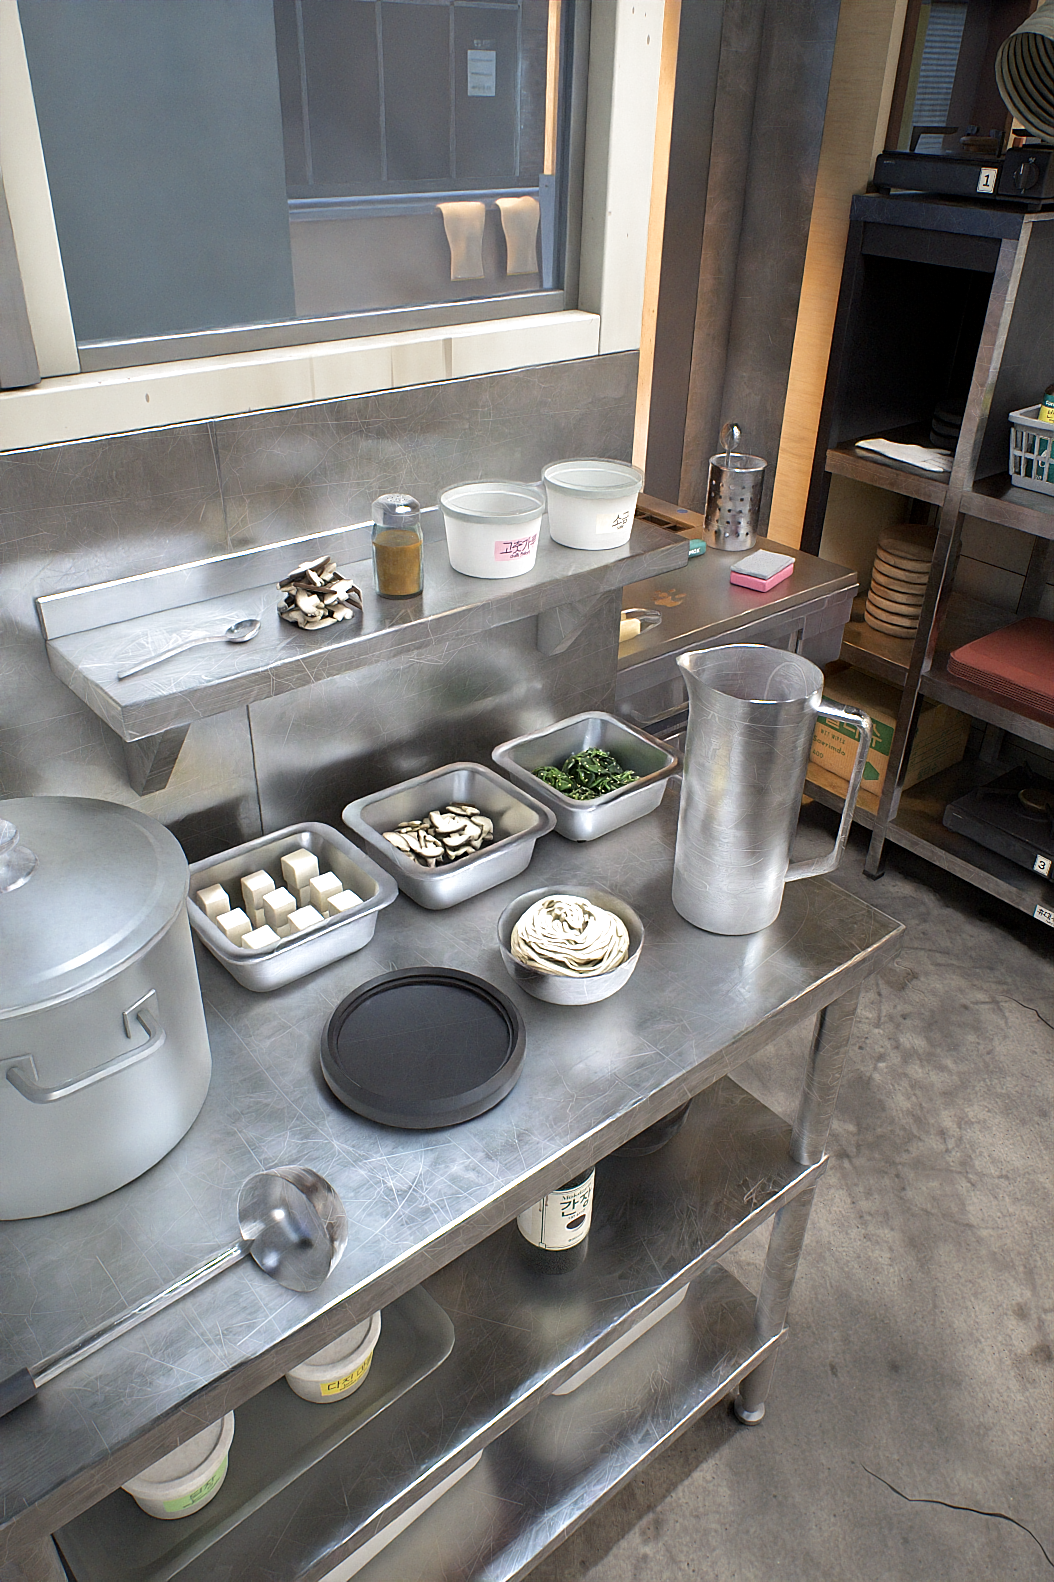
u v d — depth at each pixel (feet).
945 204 6.643
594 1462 4.370
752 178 7.895
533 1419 4.503
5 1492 2.201
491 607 3.410
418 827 3.944
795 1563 4.696
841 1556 4.722
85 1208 2.744
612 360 3.962
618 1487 4.349
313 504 3.447
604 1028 3.297
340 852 3.638
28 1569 2.339
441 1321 3.621
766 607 6.348
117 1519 3.169
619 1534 4.772
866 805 8.561
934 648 7.724
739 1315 4.899
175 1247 2.660
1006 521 6.949
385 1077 3.062
